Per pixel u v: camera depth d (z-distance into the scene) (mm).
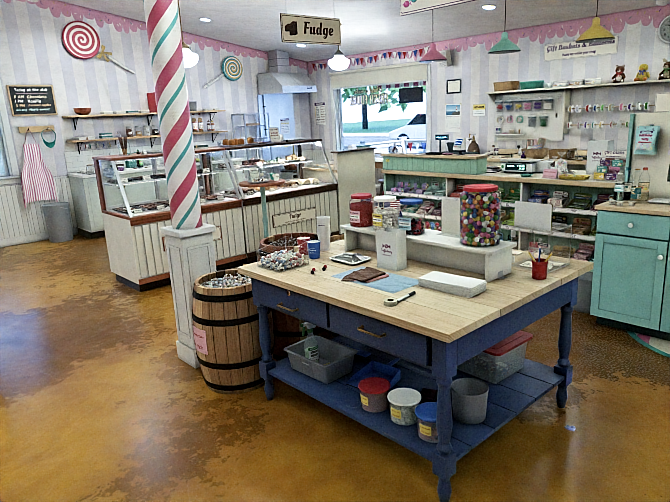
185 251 3412
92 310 4797
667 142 3771
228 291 3068
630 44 6355
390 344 2237
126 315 4631
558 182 4739
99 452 2734
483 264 2607
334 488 2385
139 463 2629
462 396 2423
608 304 3827
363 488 2376
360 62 9476
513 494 2298
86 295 5222
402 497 2310
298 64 10352
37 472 2606
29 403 3253
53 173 7777
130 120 8390
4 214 7443
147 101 8522
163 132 3296
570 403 2960
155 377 3492
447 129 8432
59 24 7551
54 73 7597
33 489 2487
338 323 2462
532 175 5099
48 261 6592
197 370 3558
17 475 2593
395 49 8861
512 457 2535
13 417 3107
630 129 3893
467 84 8020
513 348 2775
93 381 3483
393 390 2557
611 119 6666
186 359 3654
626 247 3661
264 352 3059
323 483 2420
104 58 8005
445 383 2101
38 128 7542
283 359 3195
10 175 7451
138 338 4130
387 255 2760
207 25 8244
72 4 7621
